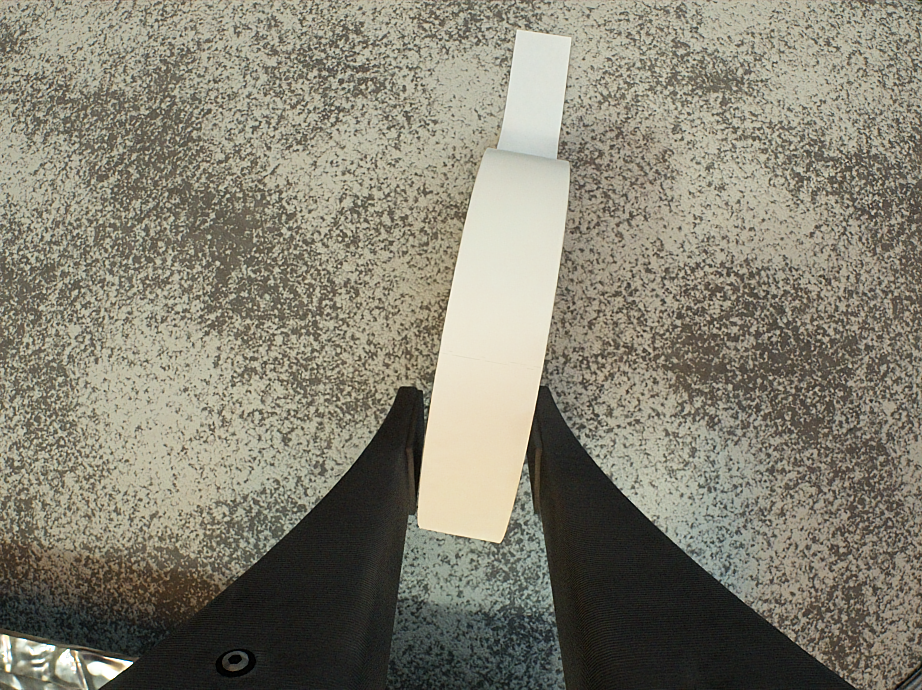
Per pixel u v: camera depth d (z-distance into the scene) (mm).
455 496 116
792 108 191
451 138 191
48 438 181
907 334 180
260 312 185
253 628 70
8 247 189
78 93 196
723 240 185
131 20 200
